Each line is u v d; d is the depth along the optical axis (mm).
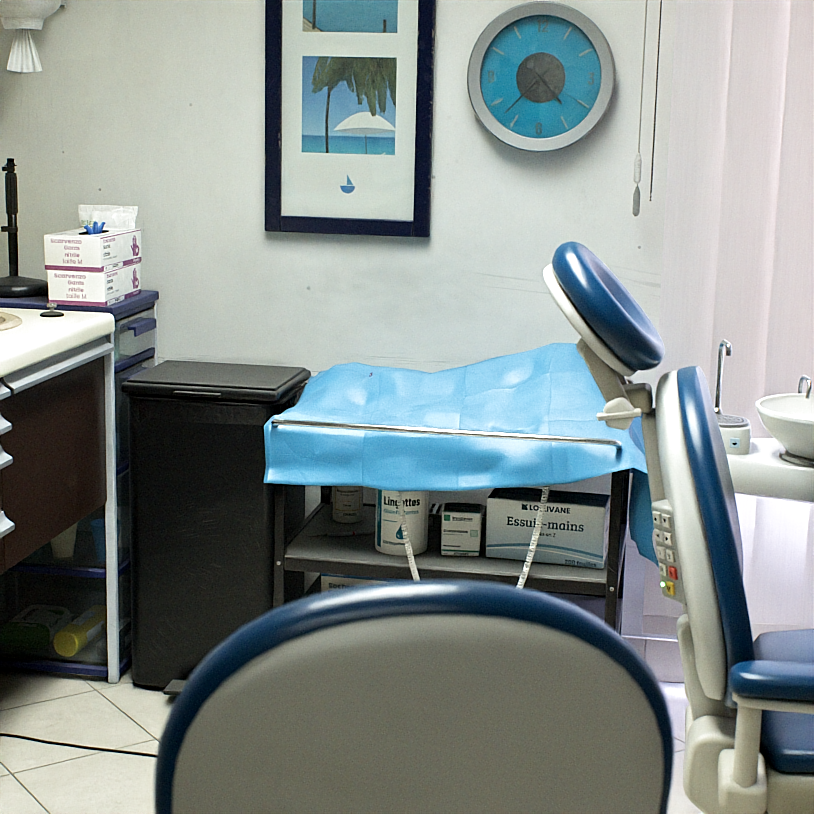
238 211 3384
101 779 2864
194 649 3248
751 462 2574
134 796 2798
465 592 1010
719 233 3113
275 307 3411
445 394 3041
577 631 1019
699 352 3181
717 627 1958
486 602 1005
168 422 3158
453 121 3258
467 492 3413
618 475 2815
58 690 3282
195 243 3416
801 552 3228
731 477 2594
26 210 3475
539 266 3284
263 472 3141
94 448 3150
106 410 3203
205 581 3213
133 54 3358
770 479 2559
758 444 2701
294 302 3401
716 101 3077
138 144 3396
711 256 3140
